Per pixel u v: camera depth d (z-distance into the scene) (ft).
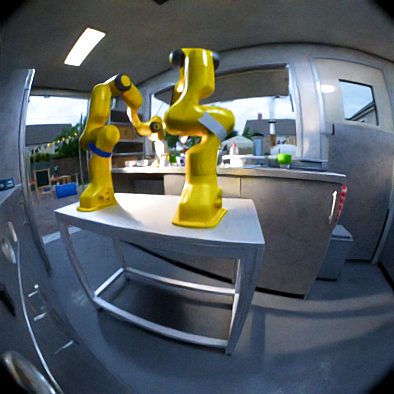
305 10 1.215
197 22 2.459
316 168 2.526
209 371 1.372
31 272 1.031
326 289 2.636
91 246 5.048
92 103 1.785
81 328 1.786
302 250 2.444
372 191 2.645
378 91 1.735
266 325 2.178
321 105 2.967
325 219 2.144
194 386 1.089
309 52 2.569
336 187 1.958
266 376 1.108
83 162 29.302
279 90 4.711
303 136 3.507
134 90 2.390
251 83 4.596
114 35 2.434
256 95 5.488
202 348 1.842
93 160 1.977
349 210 3.153
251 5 1.627
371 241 2.765
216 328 2.276
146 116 6.099
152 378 1.171
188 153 1.630
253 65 3.565
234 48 3.645
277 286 2.821
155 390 0.949
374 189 2.596
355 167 2.865
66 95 4.522
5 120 1.576
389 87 1.359
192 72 1.352
